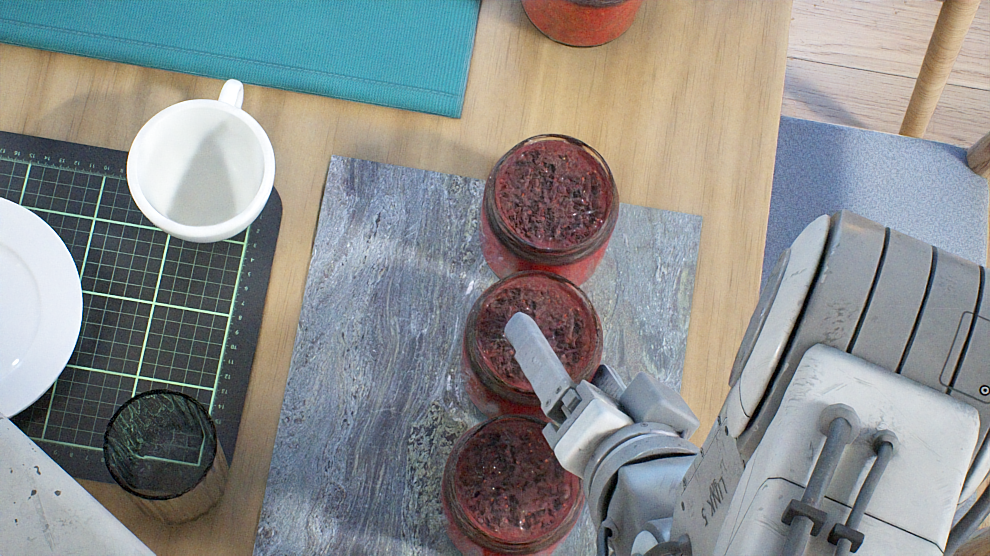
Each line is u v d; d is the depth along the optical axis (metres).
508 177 1.164
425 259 1.231
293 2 1.280
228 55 1.265
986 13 2.150
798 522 0.556
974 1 1.715
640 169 1.261
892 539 0.567
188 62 1.261
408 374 1.206
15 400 1.173
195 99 1.259
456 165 1.254
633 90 1.278
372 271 1.226
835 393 0.595
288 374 1.202
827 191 1.578
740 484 0.633
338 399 1.199
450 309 1.221
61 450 1.178
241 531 1.171
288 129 1.256
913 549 0.567
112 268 1.217
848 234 0.626
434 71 1.270
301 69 1.264
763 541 0.558
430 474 1.187
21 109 1.250
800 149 1.588
